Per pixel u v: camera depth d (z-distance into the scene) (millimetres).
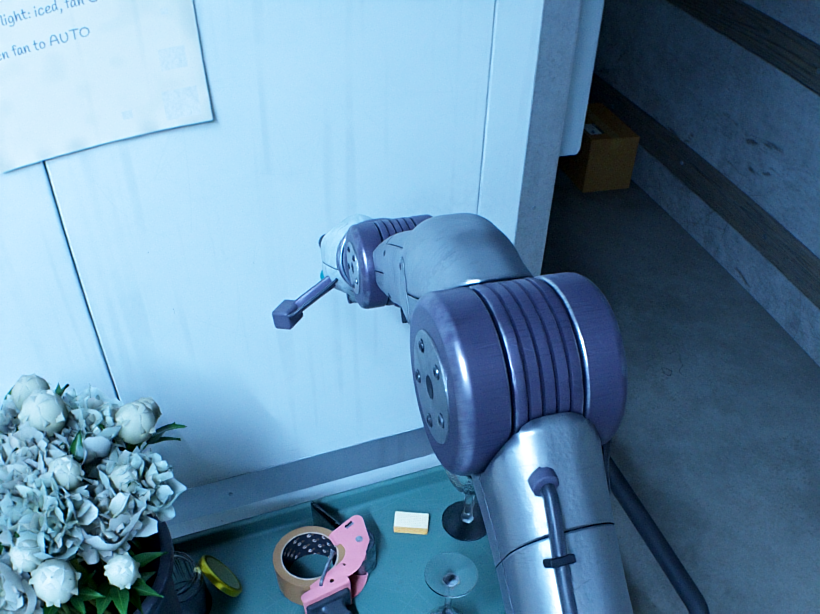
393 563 1112
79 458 603
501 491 348
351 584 1082
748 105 2557
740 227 2782
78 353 871
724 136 2733
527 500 341
